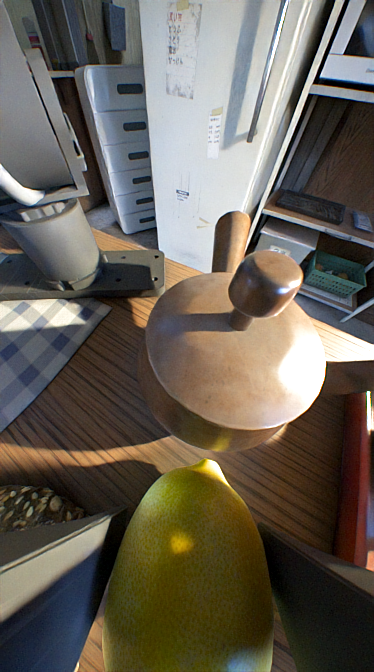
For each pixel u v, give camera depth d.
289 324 0.059
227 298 0.064
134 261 0.176
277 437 0.106
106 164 1.050
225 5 0.373
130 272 0.167
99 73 0.751
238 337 0.055
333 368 0.077
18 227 0.103
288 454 0.101
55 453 0.099
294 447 0.103
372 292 0.964
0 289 0.152
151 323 0.063
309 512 0.087
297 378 0.051
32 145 0.068
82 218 0.126
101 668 0.059
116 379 0.123
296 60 0.434
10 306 0.156
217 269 0.111
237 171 0.645
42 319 0.149
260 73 0.438
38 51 0.059
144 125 0.986
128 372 0.126
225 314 0.059
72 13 0.872
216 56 0.451
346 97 0.465
